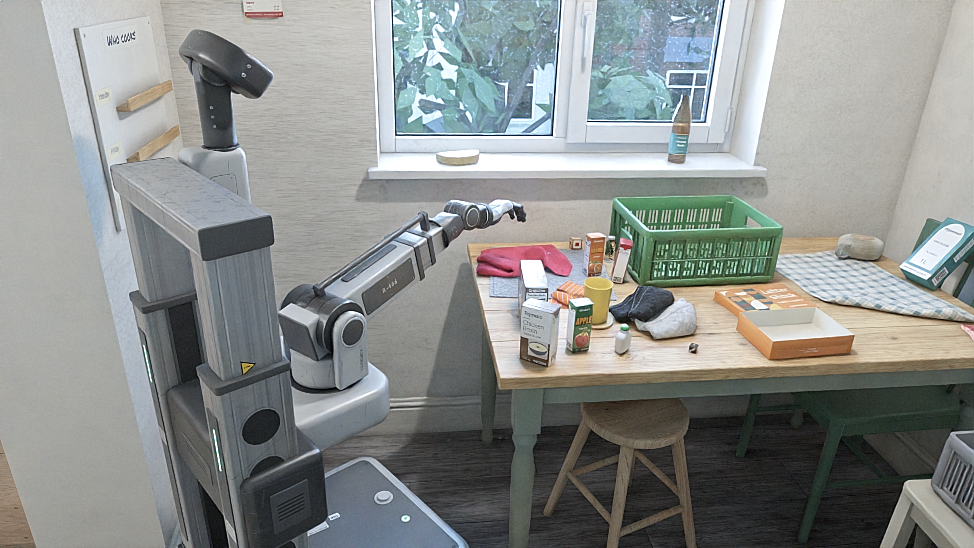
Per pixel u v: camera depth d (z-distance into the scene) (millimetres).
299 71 1877
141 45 1602
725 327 1655
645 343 1570
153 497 1645
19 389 1482
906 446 2256
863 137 2177
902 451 2270
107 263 1420
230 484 1103
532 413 1506
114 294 1450
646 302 1627
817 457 2360
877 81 2105
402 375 2325
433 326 2262
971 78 1980
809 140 2158
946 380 1649
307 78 1888
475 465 2266
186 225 962
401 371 2318
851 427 1846
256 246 991
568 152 2250
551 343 1437
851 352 1561
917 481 1583
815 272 1988
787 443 2427
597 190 2136
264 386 1076
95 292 1414
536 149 2230
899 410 1847
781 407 2274
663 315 1621
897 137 2193
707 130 2256
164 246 1254
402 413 2368
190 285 1312
